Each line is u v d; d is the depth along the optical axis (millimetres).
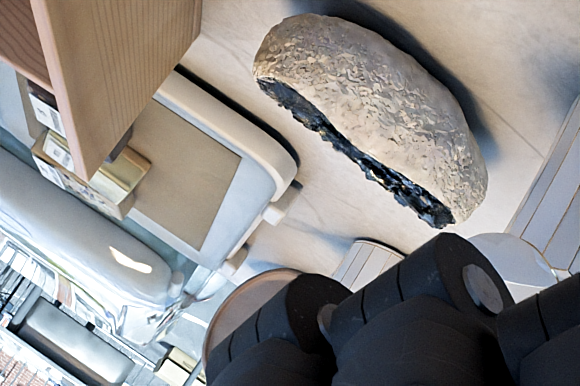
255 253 829
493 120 418
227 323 817
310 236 704
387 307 97
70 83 375
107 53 395
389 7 390
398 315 92
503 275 308
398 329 90
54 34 330
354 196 589
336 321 102
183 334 6508
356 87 385
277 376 100
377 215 594
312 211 656
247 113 575
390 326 92
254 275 895
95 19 358
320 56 386
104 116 444
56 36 333
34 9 316
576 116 343
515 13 343
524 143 419
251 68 518
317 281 113
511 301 102
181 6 452
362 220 616
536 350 82
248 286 827
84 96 401
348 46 387
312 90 386
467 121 433
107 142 475
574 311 83
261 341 108
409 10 383
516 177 450
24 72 494
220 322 823
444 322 90
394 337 89
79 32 351
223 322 821
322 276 115
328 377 103
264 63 397
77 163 463
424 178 402
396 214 575
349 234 652
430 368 84
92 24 358
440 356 85
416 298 93
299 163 595
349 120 389
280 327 106
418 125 392
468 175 415
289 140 573
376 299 99
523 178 446
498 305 98
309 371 103
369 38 392
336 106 387
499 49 369
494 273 103
